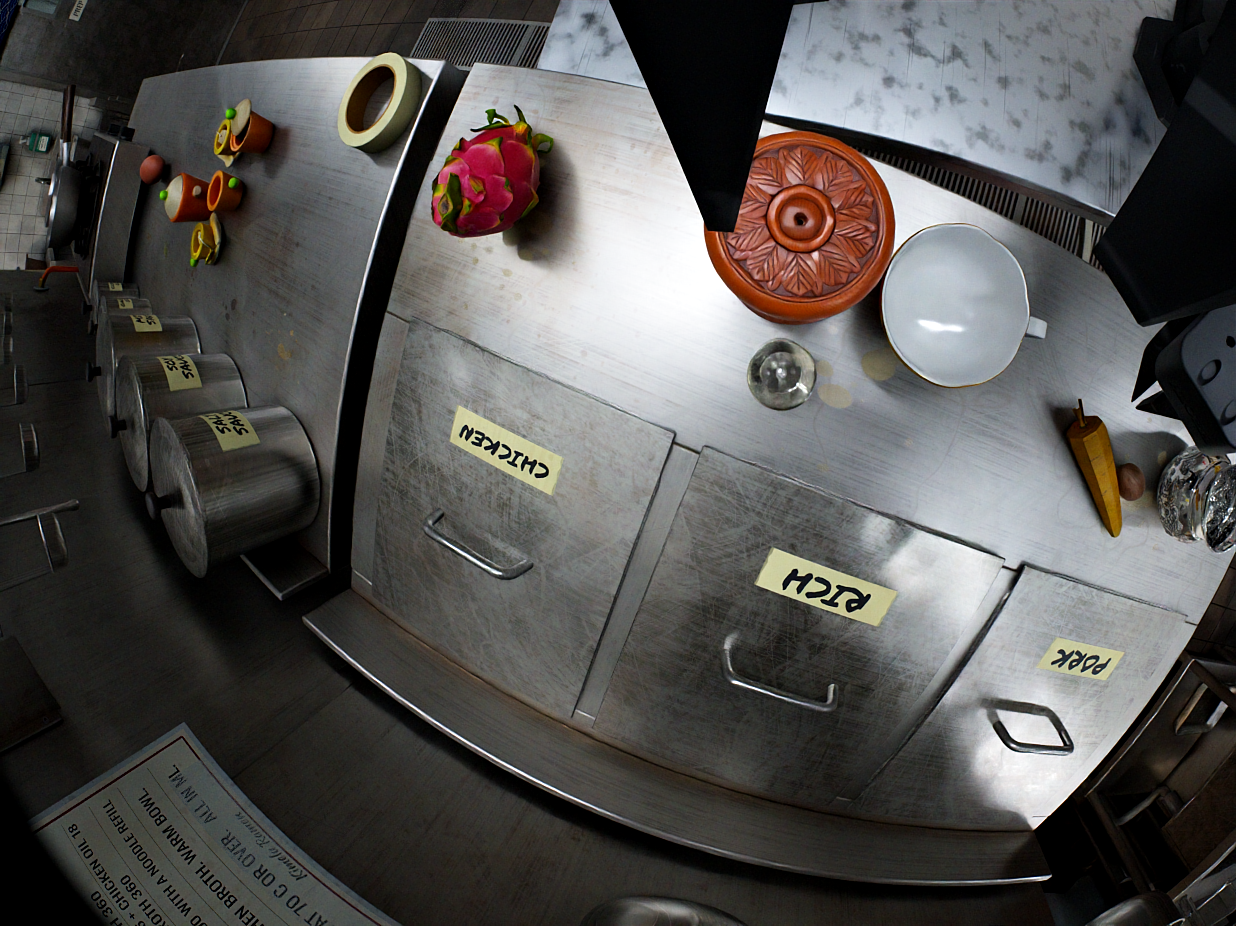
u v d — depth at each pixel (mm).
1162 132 338
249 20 1379
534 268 353
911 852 307
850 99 397
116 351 298
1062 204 395
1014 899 242
